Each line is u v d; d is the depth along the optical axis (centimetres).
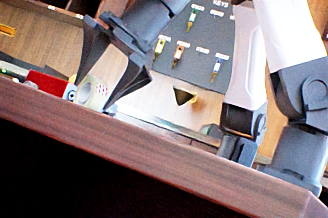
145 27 86.3
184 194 131.7
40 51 332.9
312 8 298.4
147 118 263.0
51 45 331.9
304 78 74.6
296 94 74.4
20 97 65.2
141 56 83.0
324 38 291.2
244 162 100.2
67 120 63.3
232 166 58.0
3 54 313.7
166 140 60.2
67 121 63.3
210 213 129.5
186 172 59.1
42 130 63.8
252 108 121.1
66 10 305.5
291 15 75.7
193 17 309.7
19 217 131.3
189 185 58.7
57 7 325.9
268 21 75.9
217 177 58.2
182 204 131.4
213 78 303.3
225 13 307.8
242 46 116.9
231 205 57.4
